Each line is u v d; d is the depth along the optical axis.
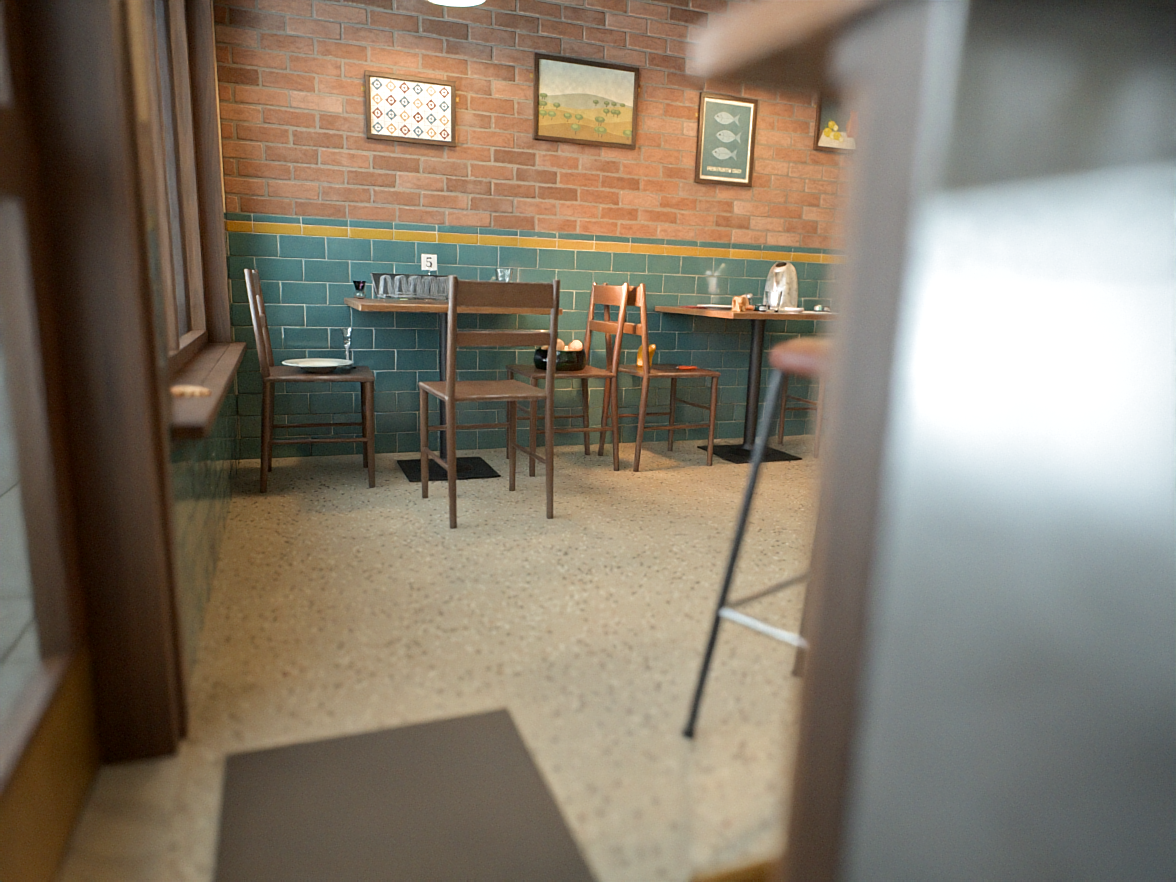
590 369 3.664
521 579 2.276
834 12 0.552
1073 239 0.412
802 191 4.394
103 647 1.306
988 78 0.501
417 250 3.708
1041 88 0.518
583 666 1.769
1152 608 0.382
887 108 0.532
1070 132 0.535
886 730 0.560
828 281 4.578
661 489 3.351
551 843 1.198
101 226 1.182
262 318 3.110
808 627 0.642
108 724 1.334
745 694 1.671
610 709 1.593
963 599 0.490
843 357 0.585
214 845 1.176
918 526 0.522
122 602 1.302
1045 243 0.427
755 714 1.593
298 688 1.632
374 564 2.354
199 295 3.189
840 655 0.603
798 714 0.660
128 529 1.282
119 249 1.197
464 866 1.145
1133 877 0.397
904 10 0.514
